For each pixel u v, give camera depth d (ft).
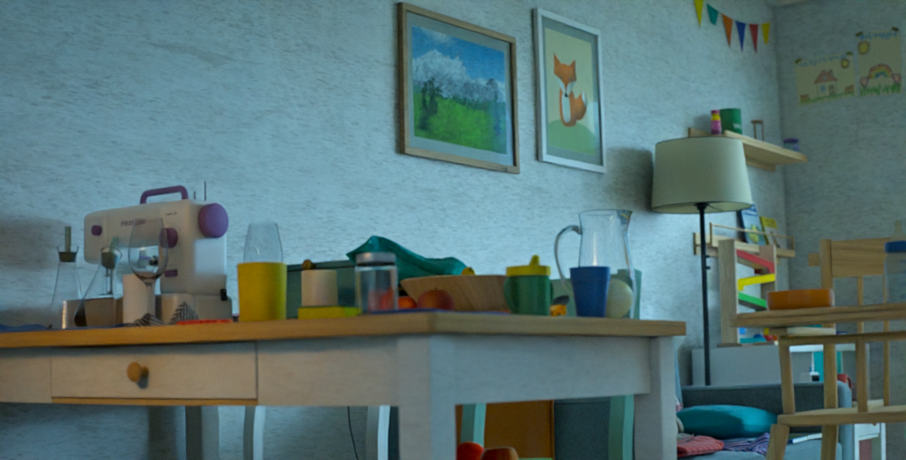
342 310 7.259
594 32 16.598
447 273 9.144
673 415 8.570
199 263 9.428
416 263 9.223
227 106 11.673
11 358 8.679
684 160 16.745
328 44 12.787
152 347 7.872
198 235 9.443
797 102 21.032
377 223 13.144
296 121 12.354
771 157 19.956
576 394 7.798
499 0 15.132
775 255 18.910
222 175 11.563
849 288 20.314
